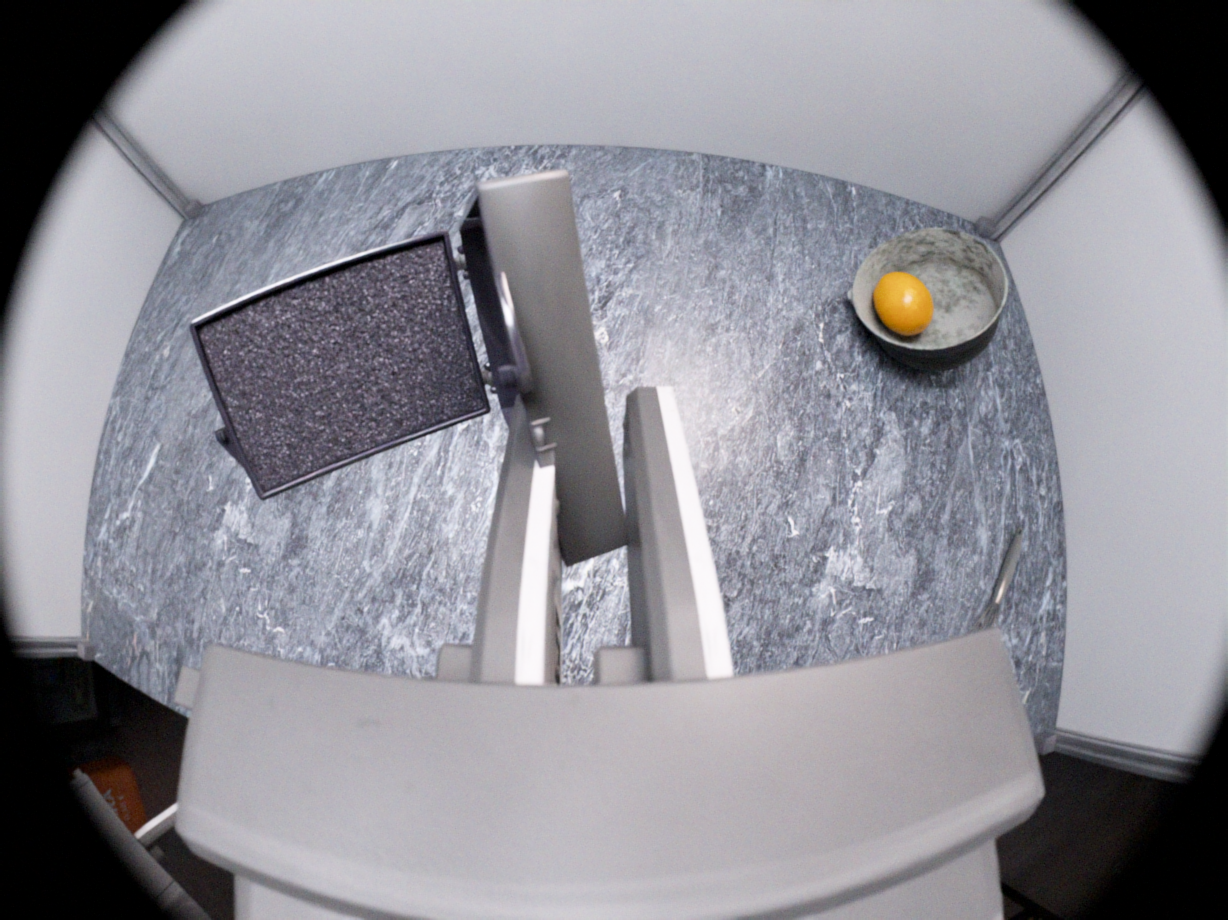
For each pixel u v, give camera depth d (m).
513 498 0.067
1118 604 0.369
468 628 0.442
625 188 0.575
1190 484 0.268
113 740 0.905
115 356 0.471
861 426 0.510
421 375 0.142
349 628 0.433
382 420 0.140
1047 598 0.471
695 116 0.531
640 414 0.083
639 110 0.527
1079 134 0.335
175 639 0.405
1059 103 0.313
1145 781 1.014
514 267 0.057
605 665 0.058
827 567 0.472
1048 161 0.418
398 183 0.570
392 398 0.140
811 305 0.544
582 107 0.523
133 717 0.958
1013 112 0.370
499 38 0.400
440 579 0.452
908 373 0.531
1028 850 0.991
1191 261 0.225
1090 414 0.449
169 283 0.527
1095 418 0.439
